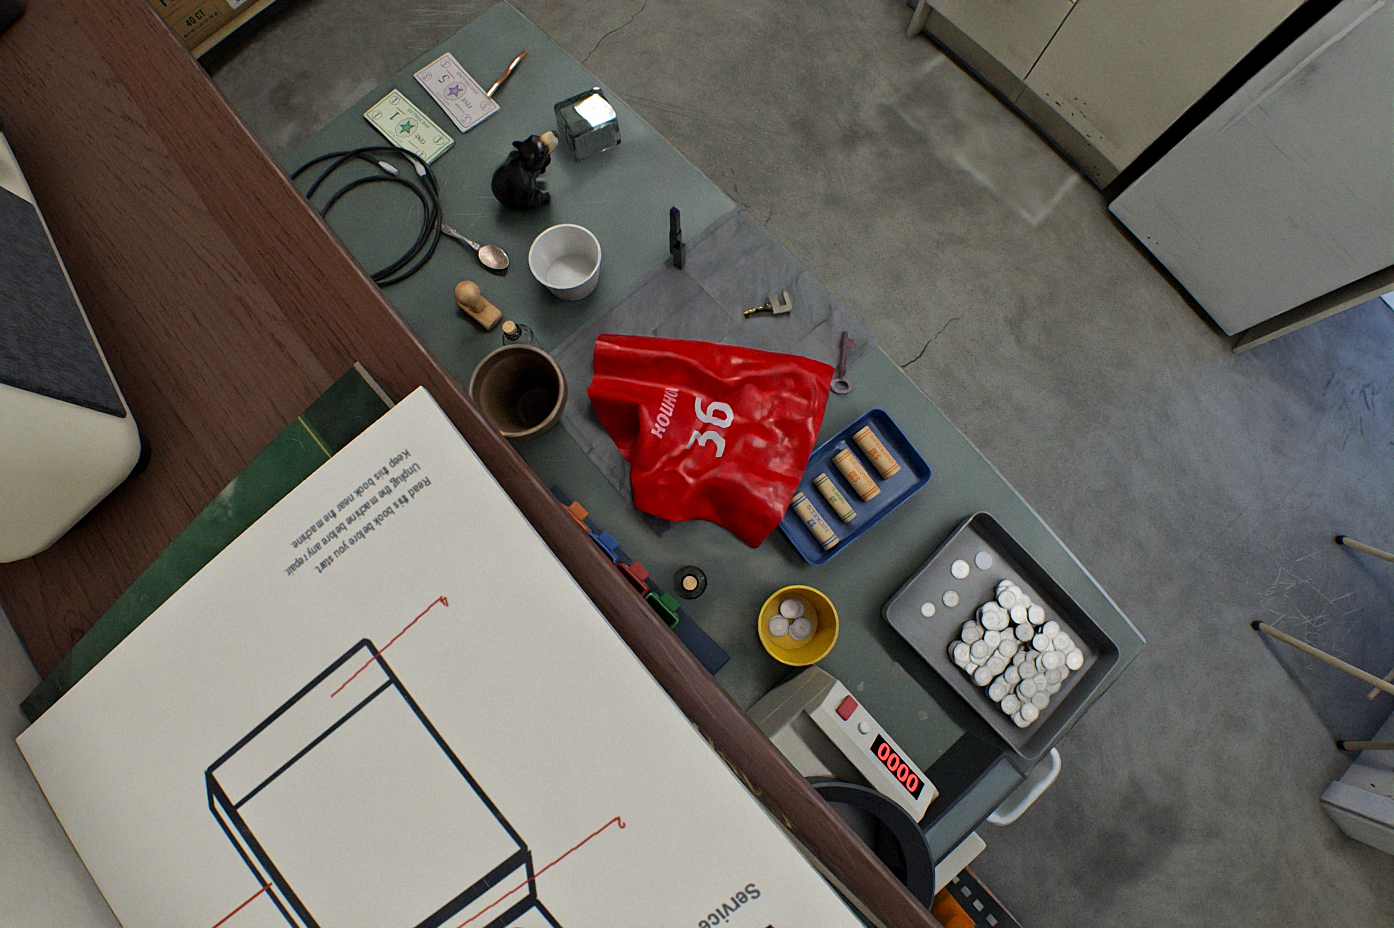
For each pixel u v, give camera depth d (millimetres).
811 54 1761
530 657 203
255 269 255
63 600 235
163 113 270
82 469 199
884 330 1625
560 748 199
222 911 190
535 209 865
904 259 1656
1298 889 1387
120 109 272
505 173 797
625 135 881
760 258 847
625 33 1779
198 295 254
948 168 1698
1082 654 762
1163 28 1175
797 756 599
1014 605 757
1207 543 1531
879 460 779
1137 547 1533
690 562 790
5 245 199
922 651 765
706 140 1716
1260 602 1505
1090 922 1391
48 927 175
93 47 279
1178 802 1432
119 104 272
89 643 210
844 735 571
